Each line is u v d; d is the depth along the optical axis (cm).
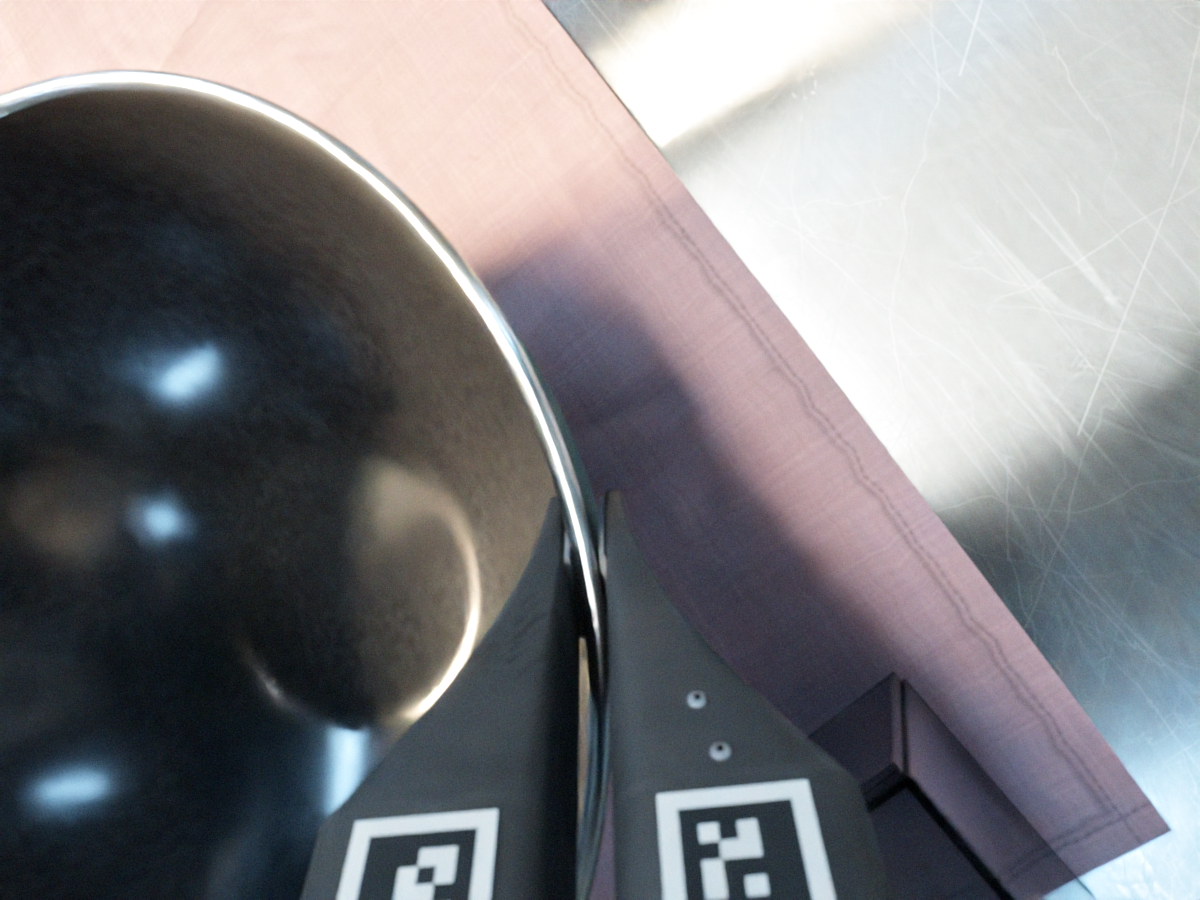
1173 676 22.2
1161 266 22.3
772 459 25.5
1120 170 22.6
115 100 19.3
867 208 24.7
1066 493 23.0
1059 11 23.1
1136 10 22.5
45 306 26.2
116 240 25.0
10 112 19.7
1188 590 22.1
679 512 26.4
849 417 24.8
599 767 14.8
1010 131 23.5
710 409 26.1
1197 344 22.0
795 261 25.3
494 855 10.1
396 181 29.5
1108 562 22.7
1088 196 22.9
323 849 10.6
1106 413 22.7
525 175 28.0
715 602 26.0
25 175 22.2
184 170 22.4
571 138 27.5
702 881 9.5
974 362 23.8
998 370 23.6
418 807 10.8
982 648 23.6
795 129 25.3
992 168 23.6
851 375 24.8
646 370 26.7
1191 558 22.1
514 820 10.5
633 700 11.9
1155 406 22.4
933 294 24.1
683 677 12.0
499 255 28.3
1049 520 23.2
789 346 25.3
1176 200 22.2
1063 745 23.0
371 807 10.9
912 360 24.3
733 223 25.9
